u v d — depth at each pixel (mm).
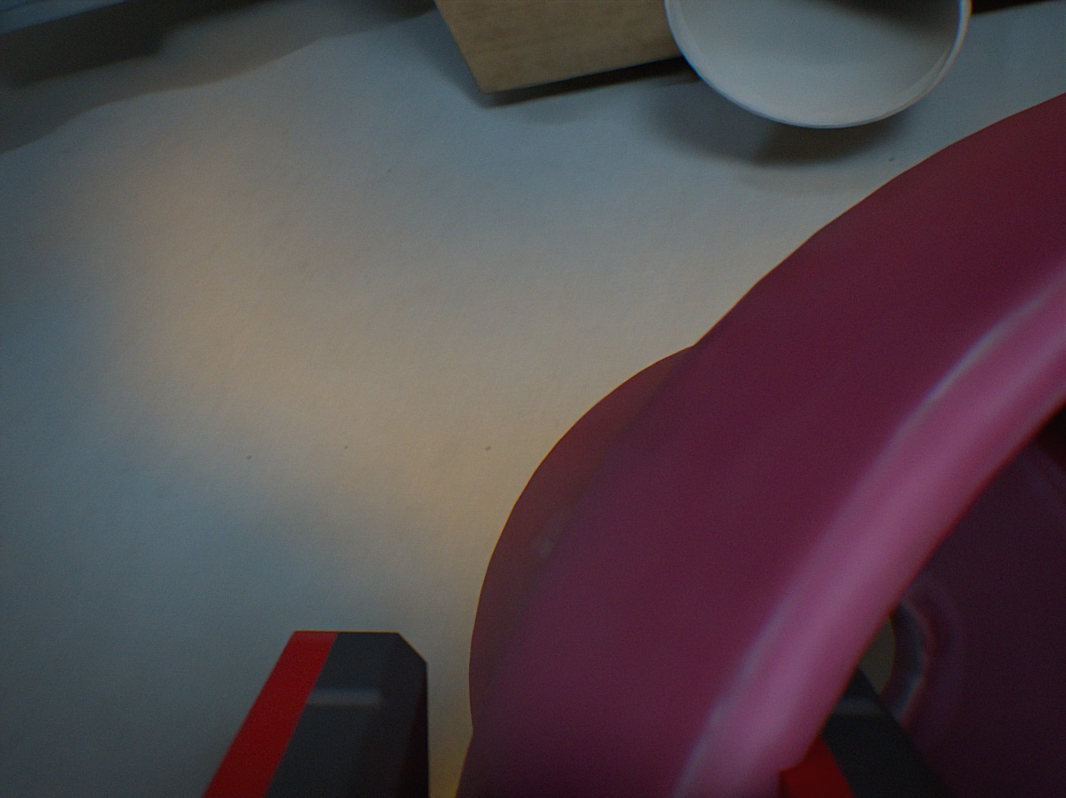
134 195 642
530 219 492
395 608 384
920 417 84
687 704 86
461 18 522
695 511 97
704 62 412
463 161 540
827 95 412
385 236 524
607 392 410
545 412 416
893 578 82
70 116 744
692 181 467
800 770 82
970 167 108
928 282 95
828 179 438
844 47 422
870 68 412
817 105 411
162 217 614
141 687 404
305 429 459
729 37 419
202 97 689
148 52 763
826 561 83
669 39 497
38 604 452
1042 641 212
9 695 426
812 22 430
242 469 458
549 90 551
